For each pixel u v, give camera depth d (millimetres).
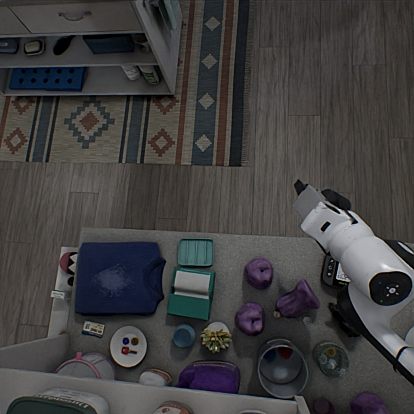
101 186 2312
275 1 2448
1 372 819
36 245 2280
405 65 2222
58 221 2297
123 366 1159
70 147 2401
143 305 1164
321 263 1149
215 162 2240
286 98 2278
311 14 2389
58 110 2479
